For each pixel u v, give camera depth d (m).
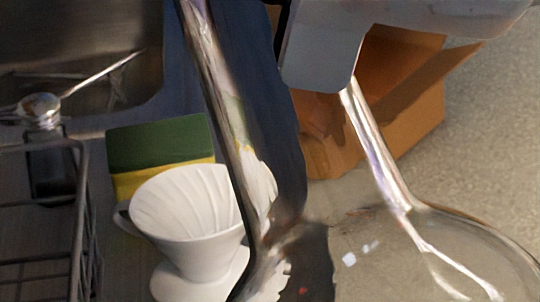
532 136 2.844
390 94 2.703
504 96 2.990
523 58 3.120
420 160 2.815
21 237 1.149
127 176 1.148
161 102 1.309
